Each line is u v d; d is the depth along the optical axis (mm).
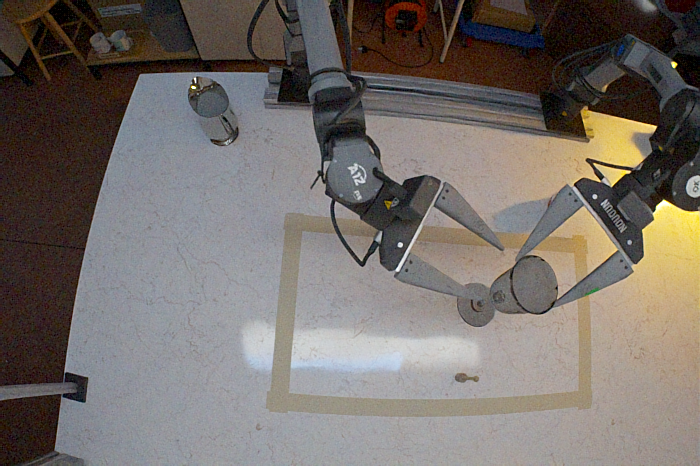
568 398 751
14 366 1374
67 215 1617
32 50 1690
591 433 721
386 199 464
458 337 802
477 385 767
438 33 2002
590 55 693
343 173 409
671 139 368
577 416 736
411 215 422
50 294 1491
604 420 730
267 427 735
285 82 954
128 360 769
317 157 936
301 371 775
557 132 962
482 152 951
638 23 1540
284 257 854
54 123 1790
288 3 538
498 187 920
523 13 1759
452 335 803
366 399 758
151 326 796
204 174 918
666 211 911
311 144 948
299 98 938
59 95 1853
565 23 1740
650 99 1931
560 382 764
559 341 796
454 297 831
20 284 1499
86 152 1728
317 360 784
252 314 812
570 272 850
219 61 1909
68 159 1716
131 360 769
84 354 767
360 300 827
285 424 738
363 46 1905
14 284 1498
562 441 718
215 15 1476
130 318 800
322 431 735
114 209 885
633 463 694
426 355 789
